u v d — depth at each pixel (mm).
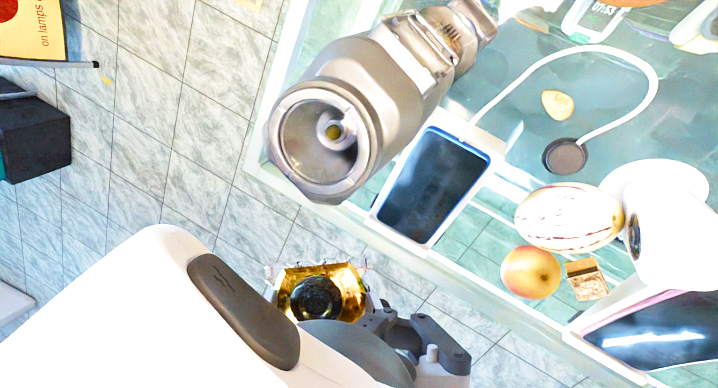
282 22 1430
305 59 1461
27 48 1600
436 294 1720
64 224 2513
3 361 81
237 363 73
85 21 1744
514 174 888
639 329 445
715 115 733
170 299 76
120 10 1655
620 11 504
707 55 705
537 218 400
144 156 1986
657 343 447
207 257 91
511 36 773
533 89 800
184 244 90
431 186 447
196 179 1929
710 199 788
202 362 74
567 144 406
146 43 1681
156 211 2140
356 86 120
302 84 121
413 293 1763
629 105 758
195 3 1519
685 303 403
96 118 1988
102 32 1738
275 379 73
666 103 741
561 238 387
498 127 856
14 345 82
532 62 780
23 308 3044
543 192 405
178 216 2095
